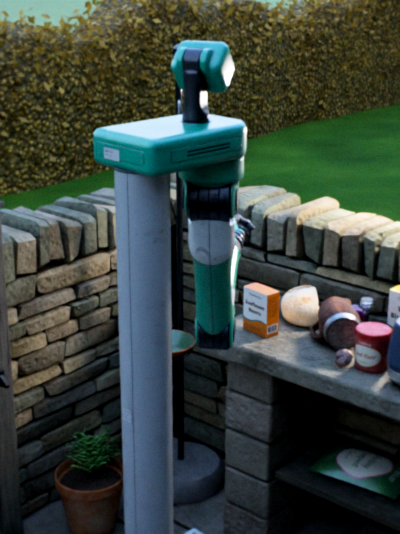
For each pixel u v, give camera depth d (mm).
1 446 3039
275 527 3117
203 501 3412
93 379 3446
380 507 2816
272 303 2885
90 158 8103
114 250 3374
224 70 1988
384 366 2671
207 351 2948
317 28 10463
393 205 7185
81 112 7901
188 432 3845
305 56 10340
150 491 2146
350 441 3194
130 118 8358
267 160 8710
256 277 3375
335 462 2961
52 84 7557
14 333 3073
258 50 9487
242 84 9427
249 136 9705
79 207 3311
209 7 9061
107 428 3553
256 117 9707
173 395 3867
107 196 3472
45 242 3090
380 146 9345
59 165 7795
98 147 1942
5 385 2930
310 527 3260
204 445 3630
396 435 3150
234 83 9339
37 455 3284
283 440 3029
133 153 1864
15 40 7364
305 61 10328
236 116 9487
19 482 3140
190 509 3363
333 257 3136
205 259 2156
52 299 3177
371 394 2566
